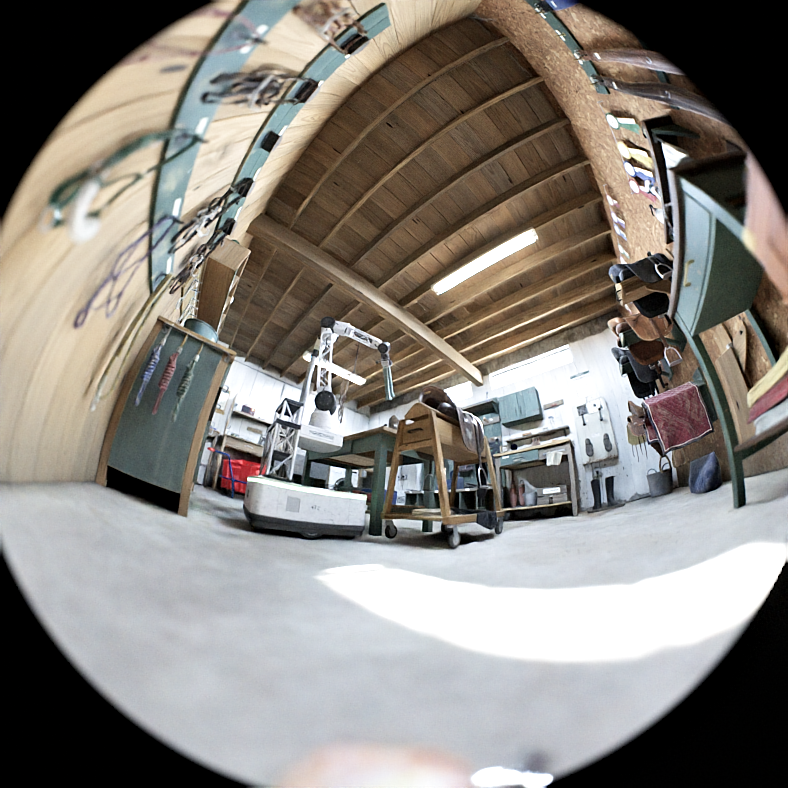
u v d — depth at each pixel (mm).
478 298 2795
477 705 78
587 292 2220
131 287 446
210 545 493
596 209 1411
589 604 223
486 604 350
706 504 359
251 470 2519
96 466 431
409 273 2559
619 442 2035
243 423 3754
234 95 204
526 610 284
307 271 2551
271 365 4485
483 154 1292
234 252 1207
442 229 2030
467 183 1566
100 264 238
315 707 73
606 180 928
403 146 1316
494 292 2674
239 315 3199
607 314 2574
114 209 182
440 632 254
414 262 2231
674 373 1226
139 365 702
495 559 742
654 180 430
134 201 234
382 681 131
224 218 919
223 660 97
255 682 84
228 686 62
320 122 985
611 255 1701
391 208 1866
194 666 64
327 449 1565
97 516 224
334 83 553
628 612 138
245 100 244
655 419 984
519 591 388
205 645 107
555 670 97
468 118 943
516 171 1362
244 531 837
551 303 2587
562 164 1129
